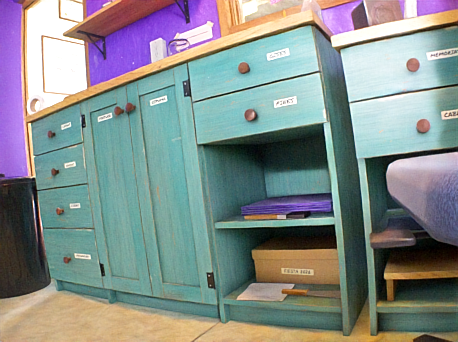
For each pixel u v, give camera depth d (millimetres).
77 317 1235
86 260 1405
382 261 971
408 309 792
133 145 1208
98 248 1354
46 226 1558
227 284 1108
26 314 1280
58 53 2937
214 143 1086
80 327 1137
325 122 865
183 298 1137
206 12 1541
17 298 1498
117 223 1292
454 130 703
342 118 1004
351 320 895
